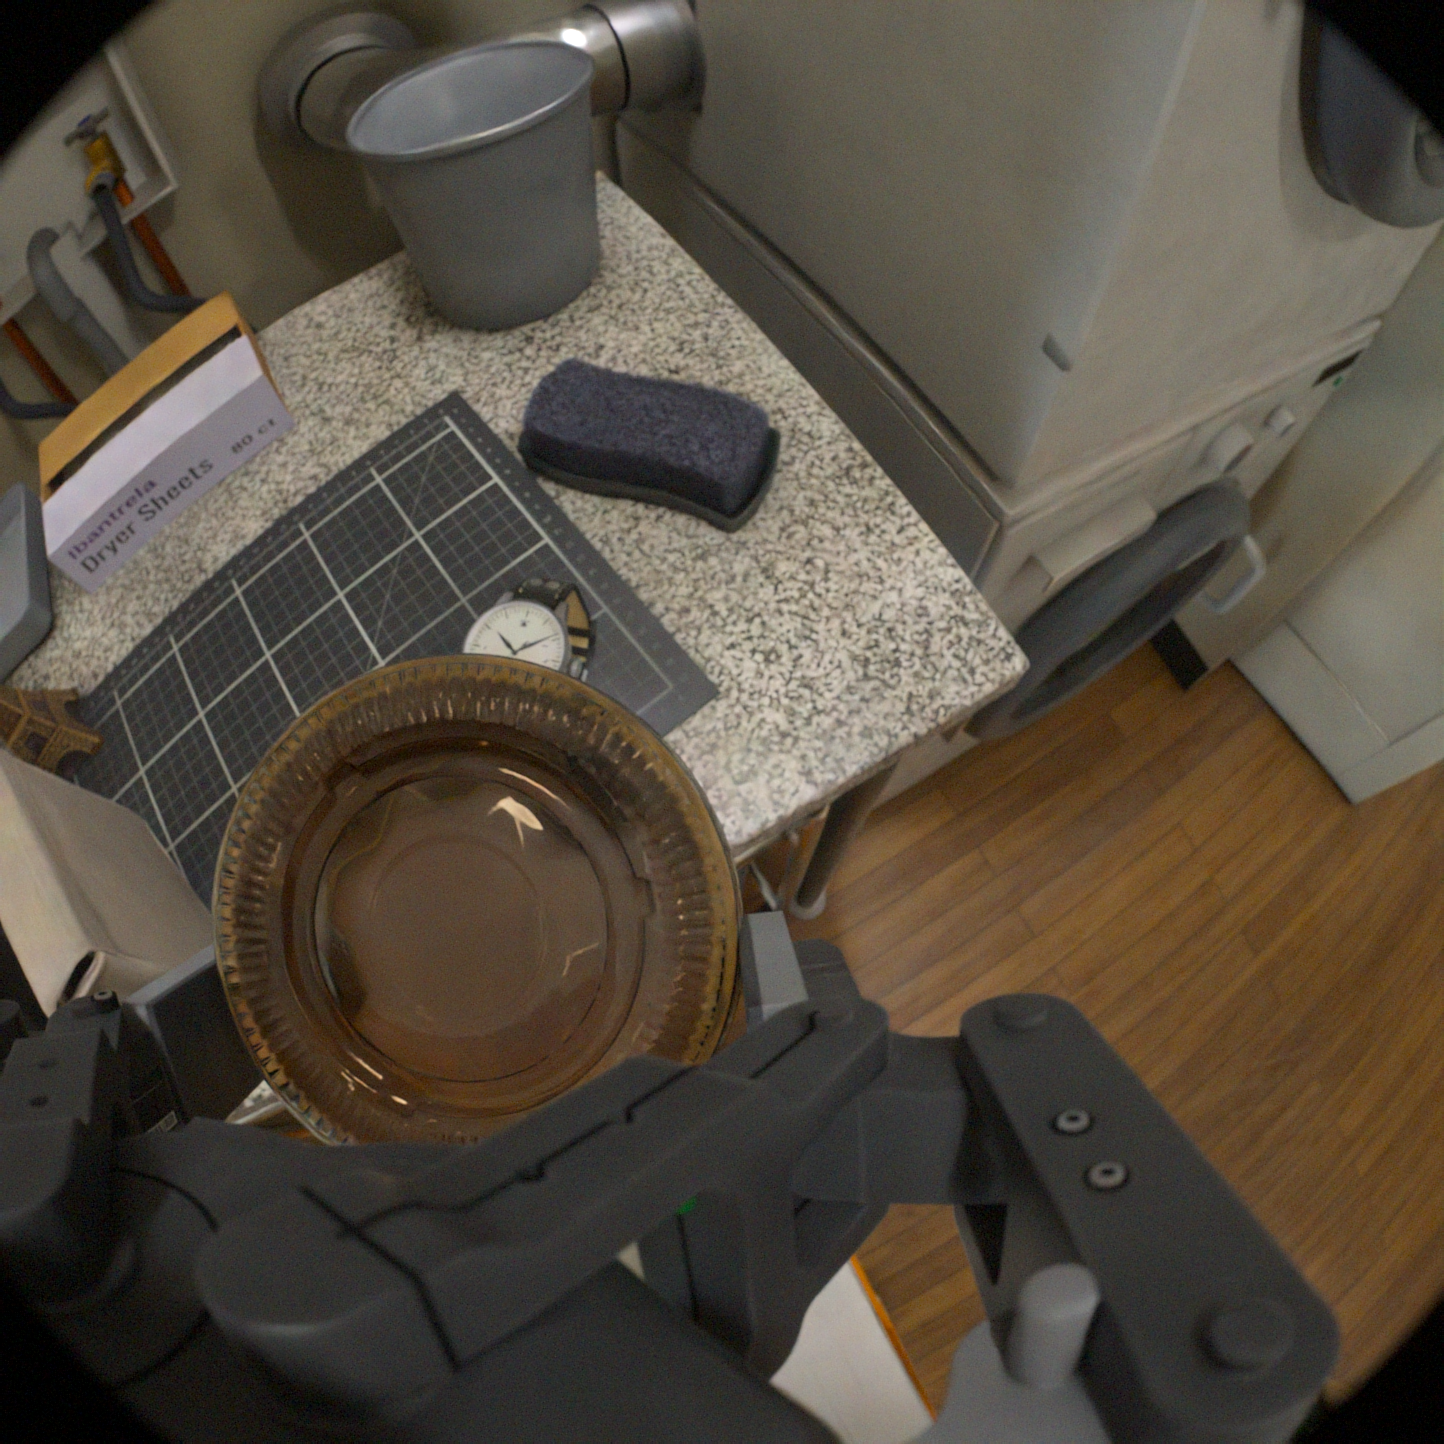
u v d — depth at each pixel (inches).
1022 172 11.96
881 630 15.04
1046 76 9.80
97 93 14.56
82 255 18.27
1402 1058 42.68
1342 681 44.40
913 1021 46.49
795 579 15.41
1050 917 48.26
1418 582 34.29
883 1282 40.88
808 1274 2.53
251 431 16.44
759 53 15.91
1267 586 40.65
